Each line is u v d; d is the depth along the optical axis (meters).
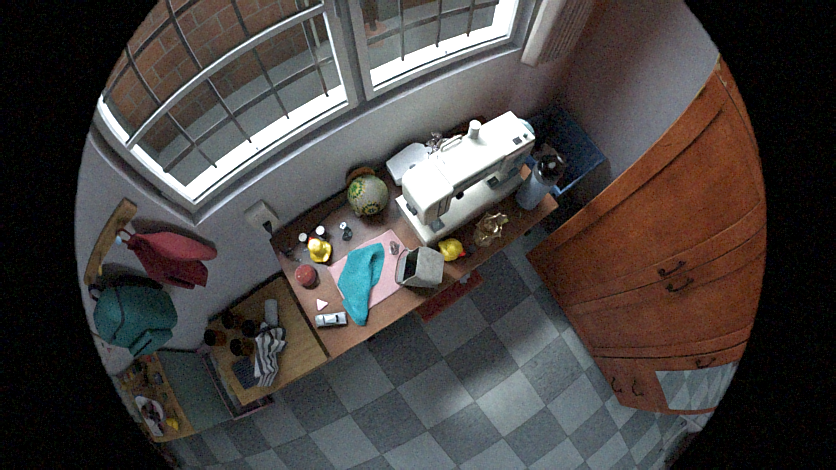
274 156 0.776
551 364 1.548
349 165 0.978
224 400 1.284
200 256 0.714
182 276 0.663
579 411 1.445
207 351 1.395
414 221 0.936
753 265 0.336
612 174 1.447
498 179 0.914
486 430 1.433
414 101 0.887
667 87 0.835
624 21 0.816
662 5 0.547
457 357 1.569
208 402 1.180
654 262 0.786
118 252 0.507
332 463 1.346
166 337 0.666
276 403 1.453
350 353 1.568
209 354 1.423
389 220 1.019
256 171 0.762
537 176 0.827
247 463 1.281
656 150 0.595
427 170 0.763
